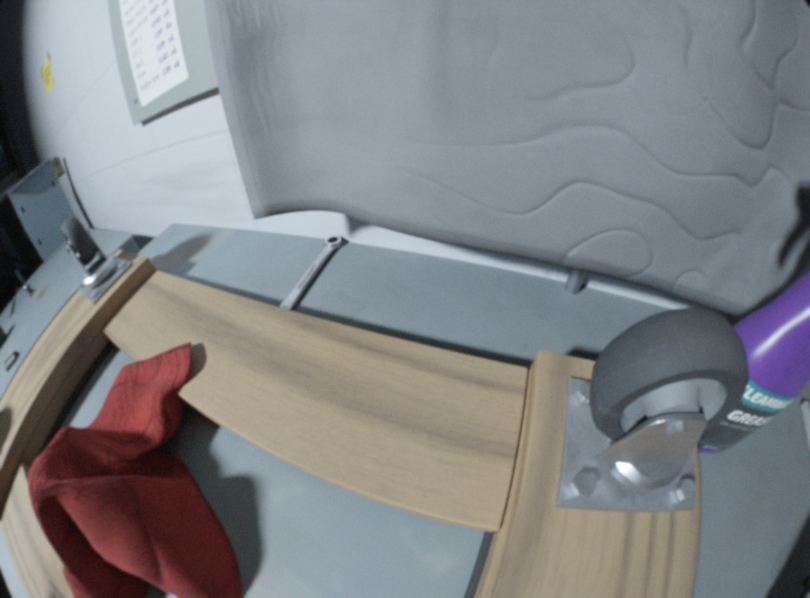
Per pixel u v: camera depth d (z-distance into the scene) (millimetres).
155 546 97
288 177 256
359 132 199
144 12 163
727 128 87
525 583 93
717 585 64
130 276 286
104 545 75
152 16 170
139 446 155
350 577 135
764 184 93
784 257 106
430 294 304
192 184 394
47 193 465
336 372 211
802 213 76
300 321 247
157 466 166
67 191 631
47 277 437
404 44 134
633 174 144
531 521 116
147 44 202
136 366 210
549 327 266
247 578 126
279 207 276
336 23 140
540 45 116
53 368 179
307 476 184
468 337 264
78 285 379
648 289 270
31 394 149
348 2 123
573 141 148
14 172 521
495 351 252
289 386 204
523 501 124
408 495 150
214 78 238
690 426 75
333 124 208
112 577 78
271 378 208
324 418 186
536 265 310
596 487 118
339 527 159
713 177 113
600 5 86
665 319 79
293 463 165
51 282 412
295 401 195
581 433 141
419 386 201
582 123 139
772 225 105
